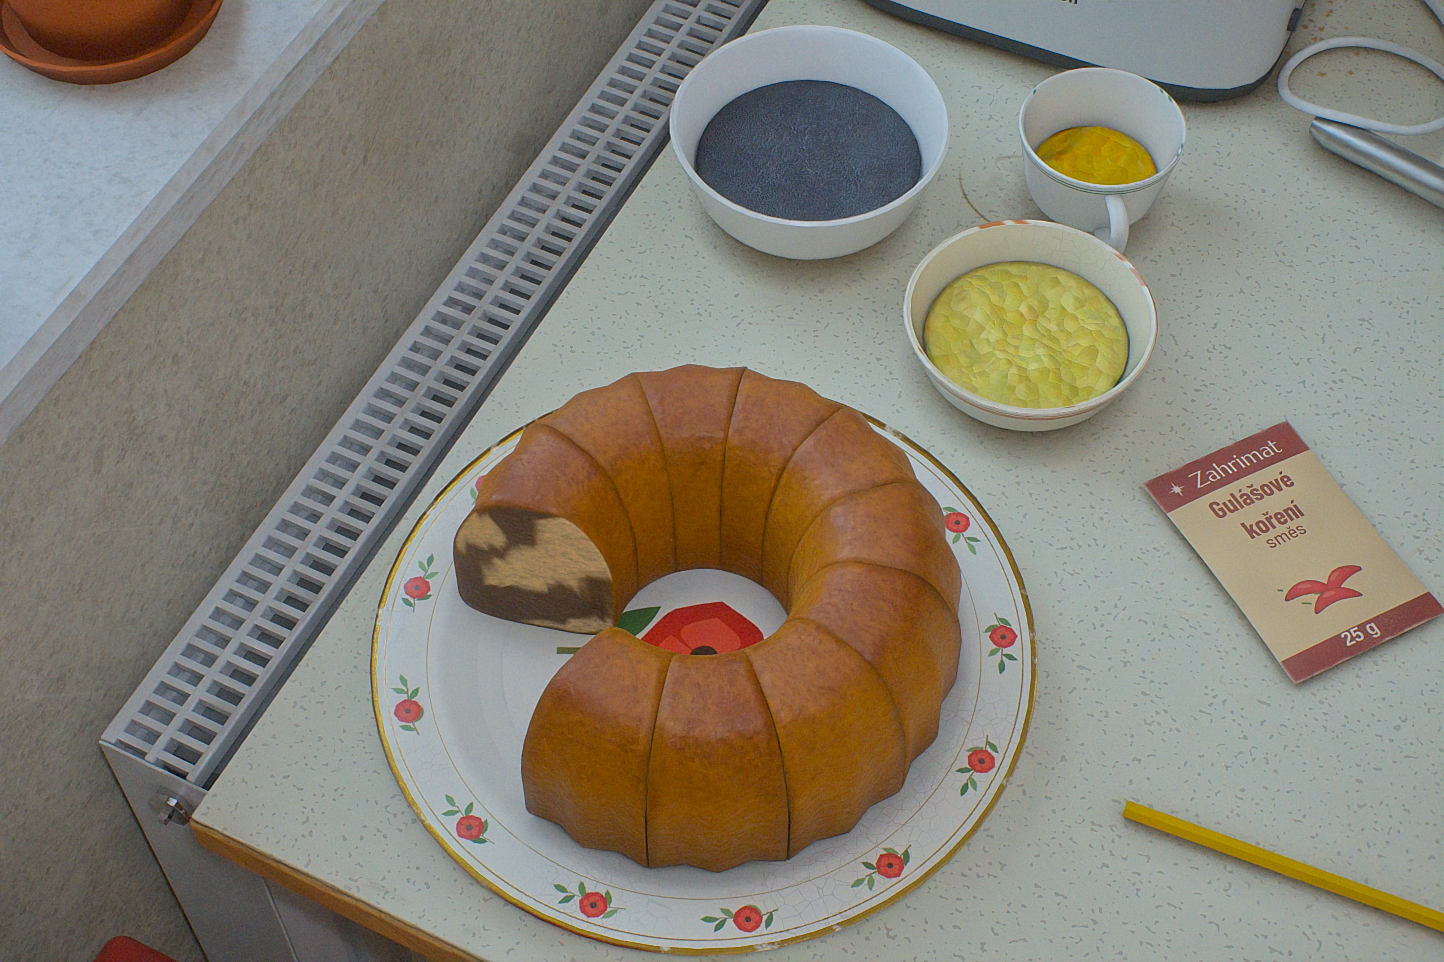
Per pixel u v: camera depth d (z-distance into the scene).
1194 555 1.015
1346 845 0.928
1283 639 0.983
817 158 1.120
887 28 1.227
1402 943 0.901
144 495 1.091
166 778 1.070
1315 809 0.938
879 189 1.106
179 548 1.145
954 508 1.007
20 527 0.999
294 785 0.949
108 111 0.982
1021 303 1.071
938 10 1.204
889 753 0.885
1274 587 0.998
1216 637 0.989
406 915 0.913
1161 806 0.939
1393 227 1.135
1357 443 1.053
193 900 1.216
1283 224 1.137
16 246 0.935
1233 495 1.029
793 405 0.935
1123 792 0.943
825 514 0.909
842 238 1.073
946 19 1.206
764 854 0.897
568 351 1.091
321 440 1.252
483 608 0.982
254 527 1.215
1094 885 0.919
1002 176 1.159
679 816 0.867
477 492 1.014
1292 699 0.970
